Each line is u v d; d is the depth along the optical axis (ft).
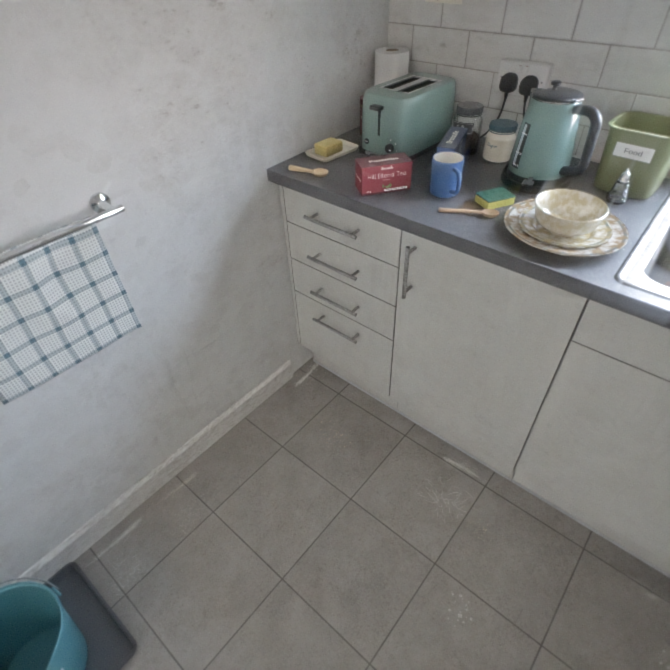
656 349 3.089
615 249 3.161
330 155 4.662
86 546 4.768
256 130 4.251
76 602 4.418
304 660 4.020
